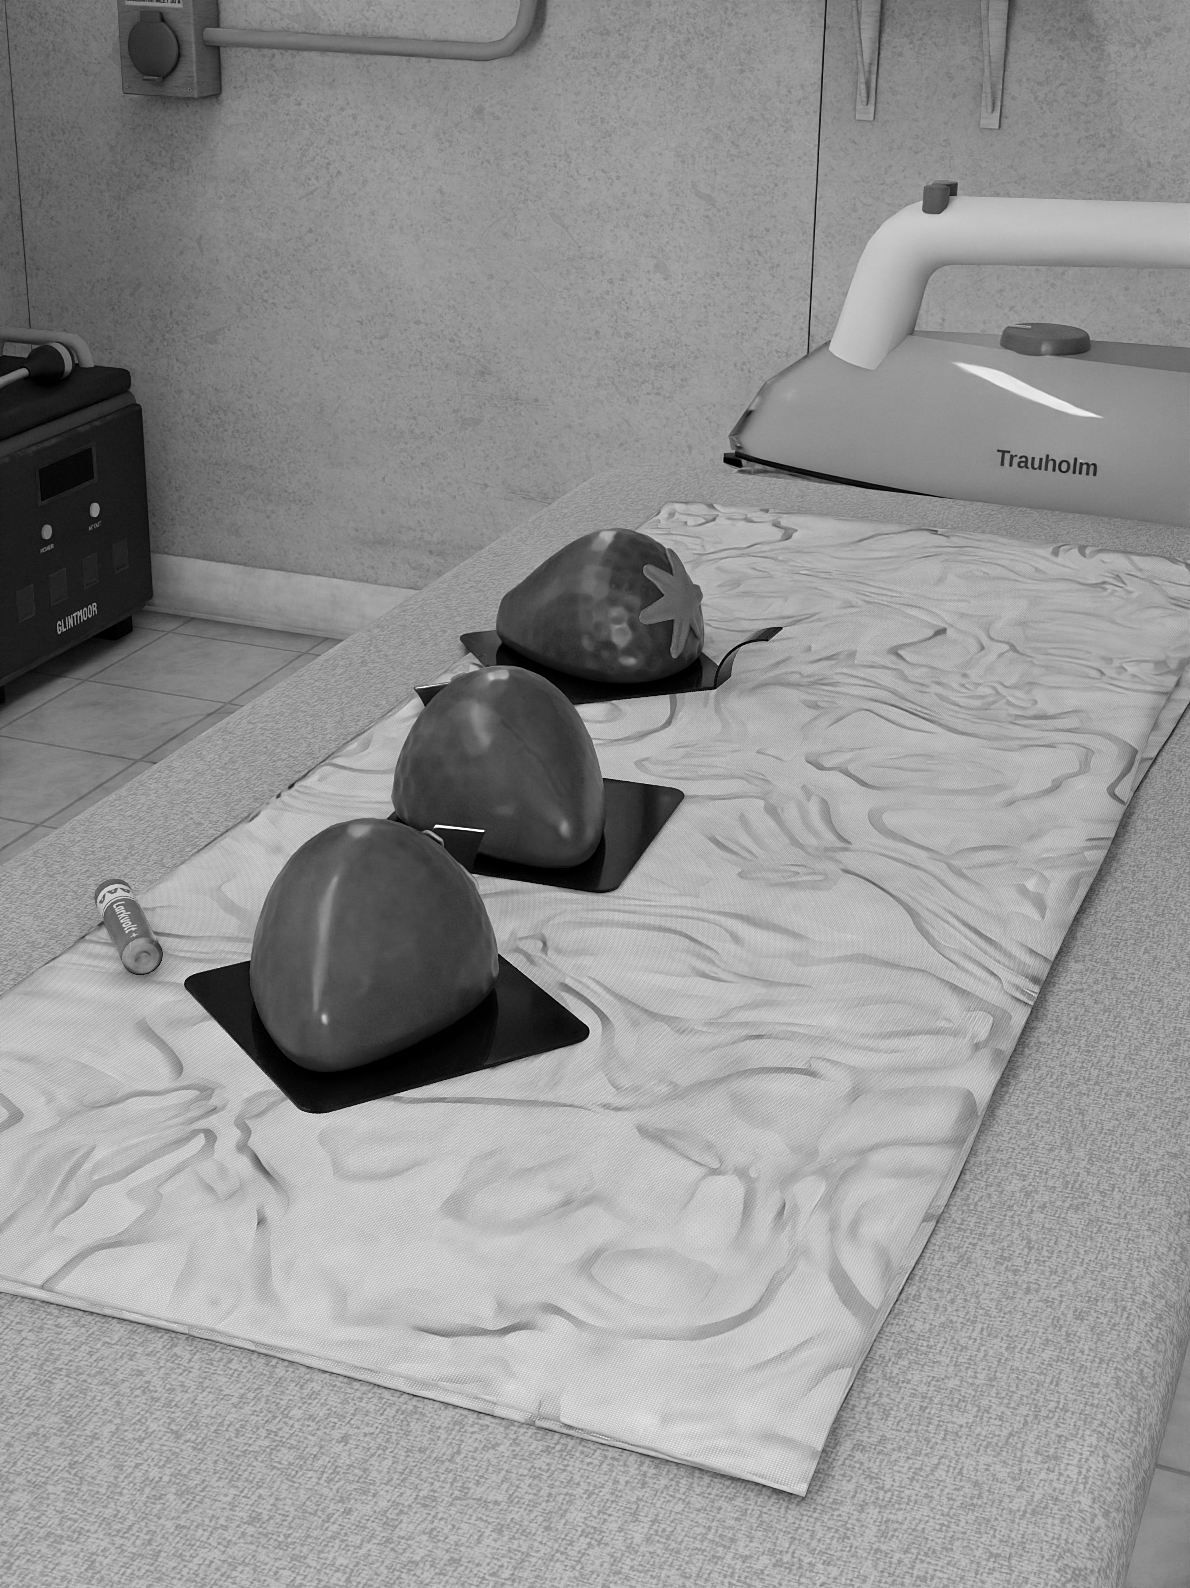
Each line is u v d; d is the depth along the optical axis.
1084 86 2.867
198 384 3.478
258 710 0.803
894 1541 0.424
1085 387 1.060
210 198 3.361
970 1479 0.440
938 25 2.905
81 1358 0.469
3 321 3.565
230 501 3.531
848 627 0.886
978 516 1.037
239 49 3.262
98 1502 0.430
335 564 3.502
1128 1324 0.485
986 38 2.825
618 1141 0.543
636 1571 0.415
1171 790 0.750
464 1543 0.421
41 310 3.533
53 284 3.509
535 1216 0.512
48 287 3.514
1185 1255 0.513
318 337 3.377
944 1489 0.437
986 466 1.084
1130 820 0.727
